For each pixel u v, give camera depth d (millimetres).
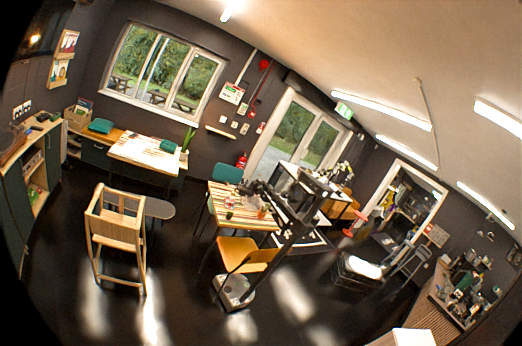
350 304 1808
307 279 2031
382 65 1056
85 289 470
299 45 1532
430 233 2737
